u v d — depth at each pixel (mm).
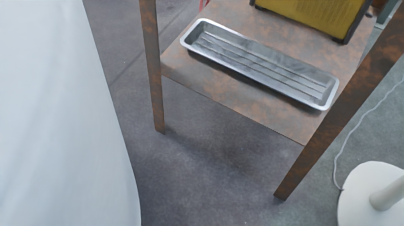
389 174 998
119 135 621
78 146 342
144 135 1068
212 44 883
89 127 377
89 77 386
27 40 331
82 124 352
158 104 939
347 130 1125
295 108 788
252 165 1032
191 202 957
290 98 803
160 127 1046
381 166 1017
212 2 983
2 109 284
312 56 885
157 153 1036
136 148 1041
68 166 321
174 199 958
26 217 268
